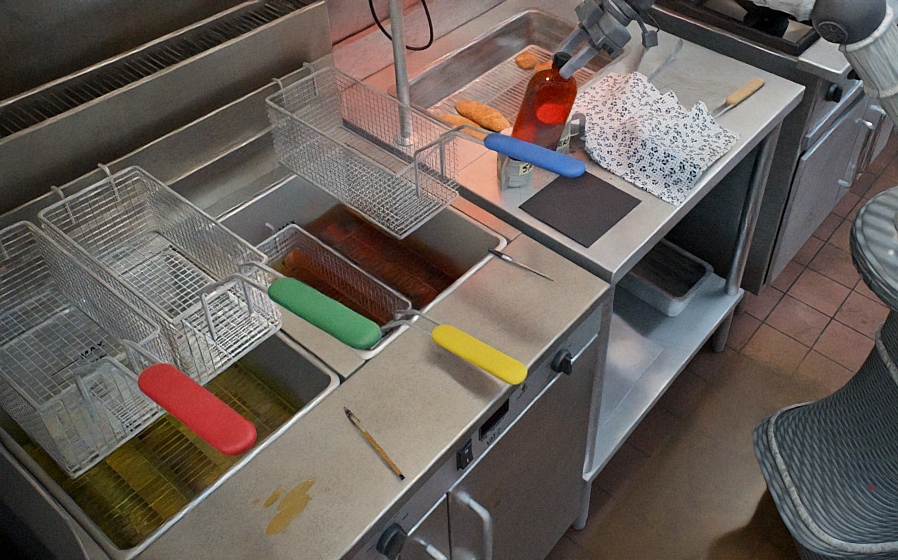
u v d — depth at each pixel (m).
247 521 1.136
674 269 2.394
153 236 1.445
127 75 1.454
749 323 2.618
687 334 2.261
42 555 1.261
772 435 1.994
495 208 1.632
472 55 2.084
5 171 1.271
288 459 1.204
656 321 2.291
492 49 2.137
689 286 2.380
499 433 1.382
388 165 1.704
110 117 1.362
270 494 1.165
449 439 1.234
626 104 1.858
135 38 1.491
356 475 1.188
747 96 1.924
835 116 2.276
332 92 1.648
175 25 1.540
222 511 1.146
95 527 1.129
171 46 1.496
